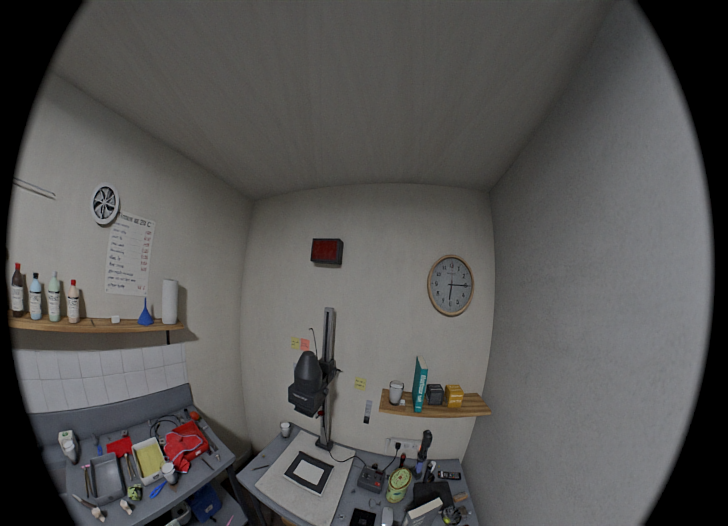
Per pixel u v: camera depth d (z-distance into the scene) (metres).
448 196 0.915
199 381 0.743
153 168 0.388
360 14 0.204
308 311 1.063
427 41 0.246
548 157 0.300
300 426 0.991
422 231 0.937
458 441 0.714
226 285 1.092
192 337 0.749
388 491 0.508
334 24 0.230
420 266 0.920
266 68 0.326
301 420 0.994
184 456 0.268
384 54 0.314
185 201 0.670
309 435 0.905
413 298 0.912
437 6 0.145
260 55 0.275
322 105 0.513
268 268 1.191
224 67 0.260
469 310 0.819
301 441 0.832
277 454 0.683
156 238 0.491
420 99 0.444
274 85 0.397
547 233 0.369
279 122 0.573
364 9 0.190
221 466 0.380
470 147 0.583
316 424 0.964
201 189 0.781
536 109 0.254
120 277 0.253
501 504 0.205
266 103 0.465
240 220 1.200
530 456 0.218
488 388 0.675
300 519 0.338
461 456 0.684
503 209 0.690
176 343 0.613
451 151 0.647
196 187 0.736
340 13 0.201
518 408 0.392
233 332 1.148
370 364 0.929
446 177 0.844
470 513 0.293
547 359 0.311
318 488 0.516
